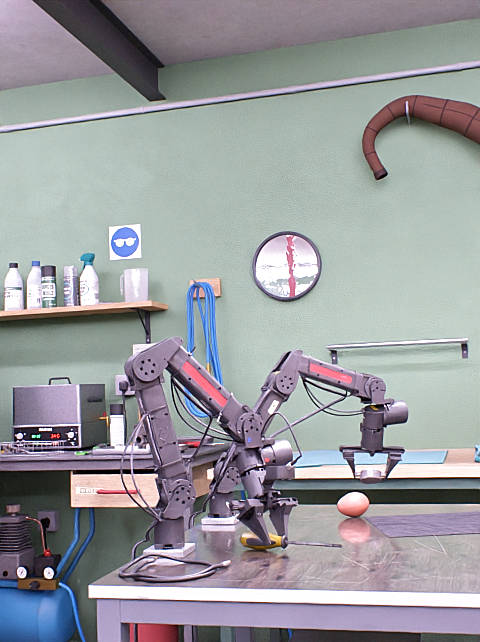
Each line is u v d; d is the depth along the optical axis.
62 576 3.792
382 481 2.705
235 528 1.952
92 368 3.821
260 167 3.666
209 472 2.846
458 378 3.375
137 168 3.828
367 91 3.558
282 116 3.654
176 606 1.391
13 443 3.558
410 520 1.965
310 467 2.794
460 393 3.369
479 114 3.284
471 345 3.370
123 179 3.843
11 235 3.984
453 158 3.440
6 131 4.007
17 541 3.473
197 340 3.691
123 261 3.815
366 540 1.737
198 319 3.697
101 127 3.892
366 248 3.514
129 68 3.434
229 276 3.671
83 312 3.721
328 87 3.606
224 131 3.724
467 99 3.441
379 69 3.550
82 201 3.893
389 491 3.420
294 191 3.616
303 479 2.776
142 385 1.661
